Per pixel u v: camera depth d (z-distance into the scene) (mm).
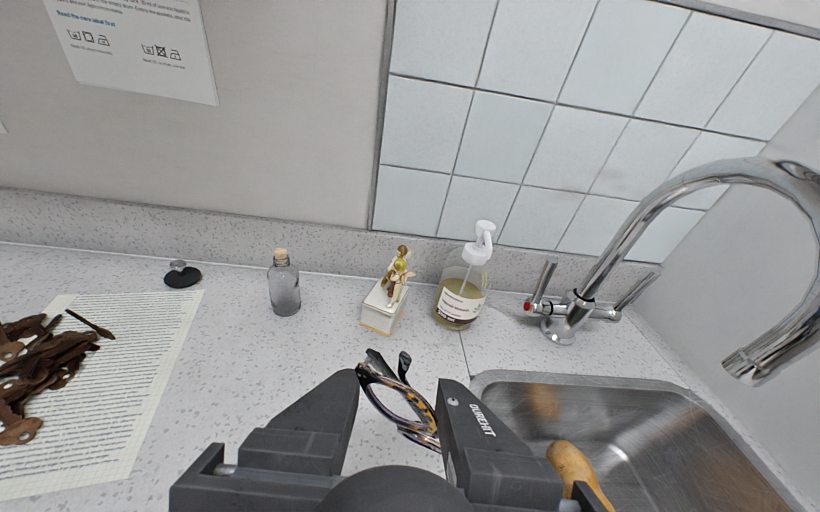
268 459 104
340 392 159
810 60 329
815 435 322
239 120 358
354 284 482
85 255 441
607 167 399
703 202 436
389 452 291
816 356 327
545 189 416
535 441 488
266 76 331
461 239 464
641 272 507
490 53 317
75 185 402
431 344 407
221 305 405
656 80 337
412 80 331
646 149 385
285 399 317
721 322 416
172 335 357
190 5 291
